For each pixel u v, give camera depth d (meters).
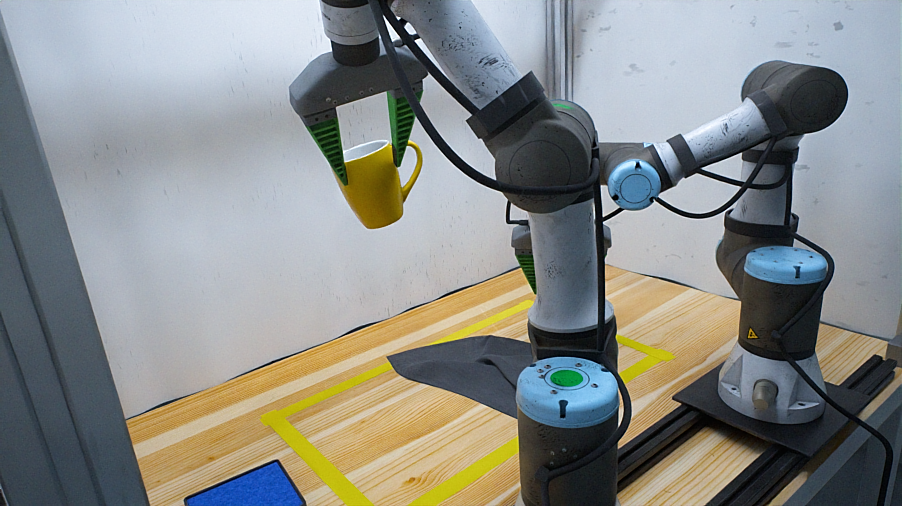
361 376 1.057
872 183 0.995
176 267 0.983
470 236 1.371
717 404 0.842
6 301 0.205
